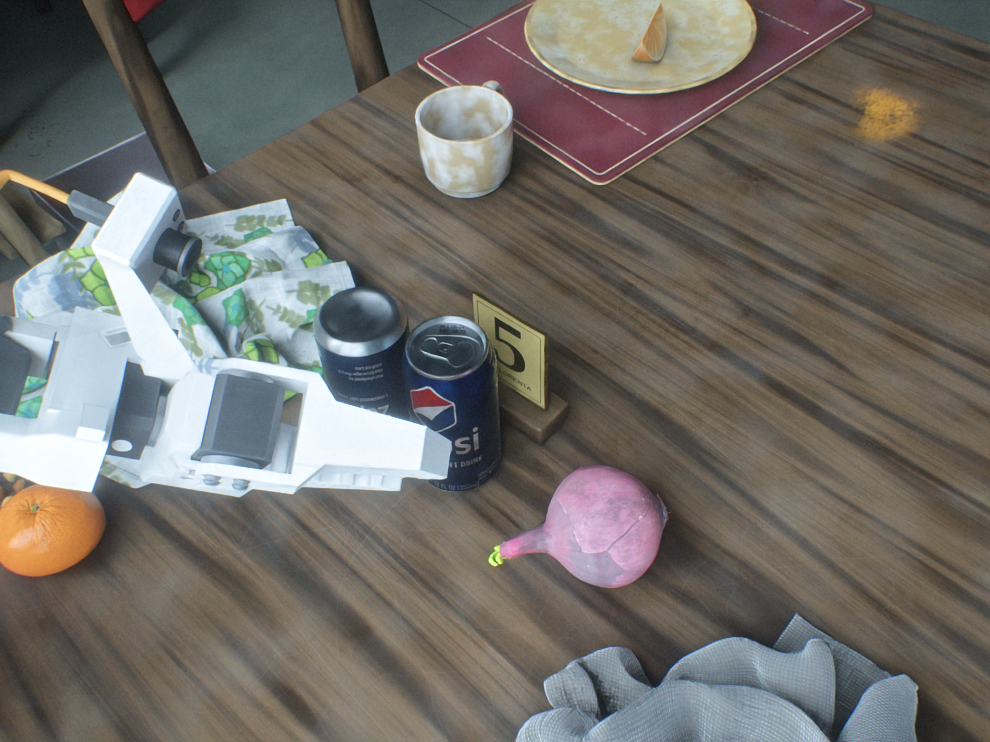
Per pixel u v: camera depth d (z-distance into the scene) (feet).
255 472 1.177
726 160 3.007
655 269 2.713
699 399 2.413
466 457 2.140
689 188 2.929
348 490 2.270
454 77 3.304
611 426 2.367
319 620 2.065
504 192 2.945
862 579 2.095
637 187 2.941
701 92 3.205
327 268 2.642
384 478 1.388
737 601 2.067
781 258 2.725
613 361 2.501
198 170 4.309
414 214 2.891
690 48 3.330
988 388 2.413
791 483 2.250
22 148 7.197
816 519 2.189
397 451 1.233
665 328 2.569
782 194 2.897
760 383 2.441
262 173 3.028
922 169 2.943
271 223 2.873
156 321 1.245
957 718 1.914
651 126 3.101
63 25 8.215
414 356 2.011
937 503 2.211
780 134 3.078
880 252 2.726
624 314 2.606
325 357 2.073
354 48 4.890
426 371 1.984
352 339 2.029
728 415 2.379
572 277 2.703
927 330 2.538
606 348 2.530
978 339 2.514
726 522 2.188
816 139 3.054
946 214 2.814
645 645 2.009
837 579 2.096
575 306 2.631
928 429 2.339
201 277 2.716
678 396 2.421
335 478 1.362
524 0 3.629
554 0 3.496
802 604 2.061
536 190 2.946
